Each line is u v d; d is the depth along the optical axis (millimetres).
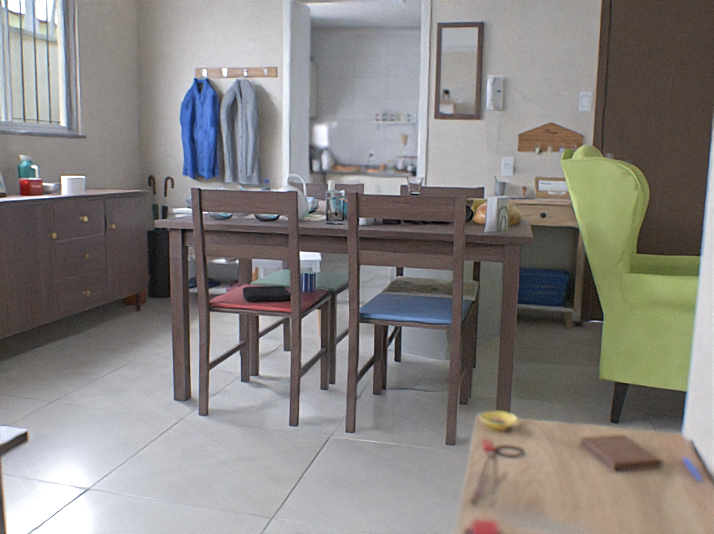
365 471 2189
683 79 4038
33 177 3683
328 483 2101
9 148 3683
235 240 2642
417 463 2255
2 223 3115
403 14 7096
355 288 2420
